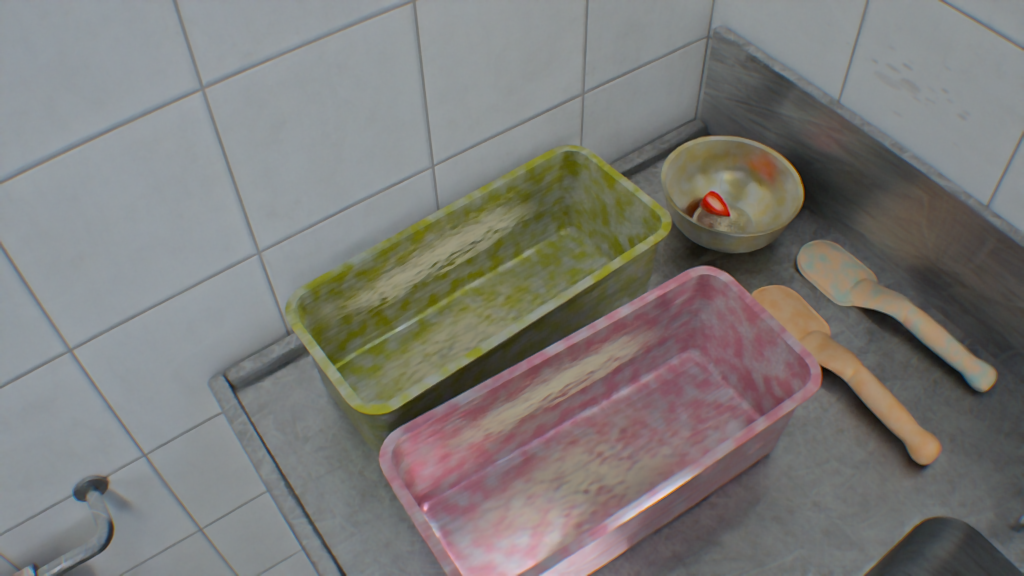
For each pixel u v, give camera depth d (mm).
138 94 631
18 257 649
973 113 762
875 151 870
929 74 785
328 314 819
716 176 1013
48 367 736
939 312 892
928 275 883
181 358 837
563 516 756
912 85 809
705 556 727
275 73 698
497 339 741
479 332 894
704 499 763
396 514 762
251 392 851
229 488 1025
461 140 889
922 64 787
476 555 733
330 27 703
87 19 567
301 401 843
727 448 665
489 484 779
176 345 822
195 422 910
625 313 756
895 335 876
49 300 694
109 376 791
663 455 793
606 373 806
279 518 1138
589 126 1006
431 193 913
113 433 841
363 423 751
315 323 814
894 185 869
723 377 844
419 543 743
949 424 801
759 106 992
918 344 867
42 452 794
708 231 901
